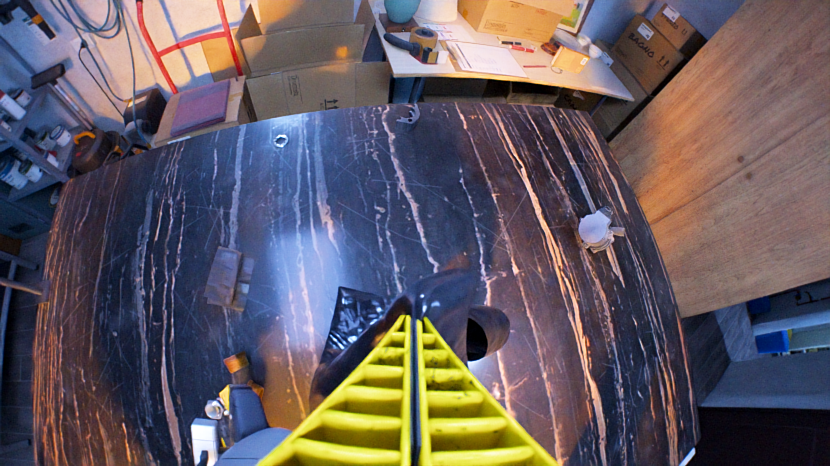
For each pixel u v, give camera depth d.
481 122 0.743
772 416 0.655
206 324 0.430
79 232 0.408
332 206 0.569
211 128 0.844
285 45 0.782
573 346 0.541
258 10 0.931
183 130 0.784
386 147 0.650
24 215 0.718
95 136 0.807
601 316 0.581
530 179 0.694
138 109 0.874
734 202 0.767
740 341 1.672
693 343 1.539
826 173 0.344
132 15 0.616
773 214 0.581
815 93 0.319
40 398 0.232
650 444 0.460
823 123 0.318
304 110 1.084
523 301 0.562
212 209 0.517
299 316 0.476
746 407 0.905
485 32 1.058
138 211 0.473
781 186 0.529
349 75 1.005
